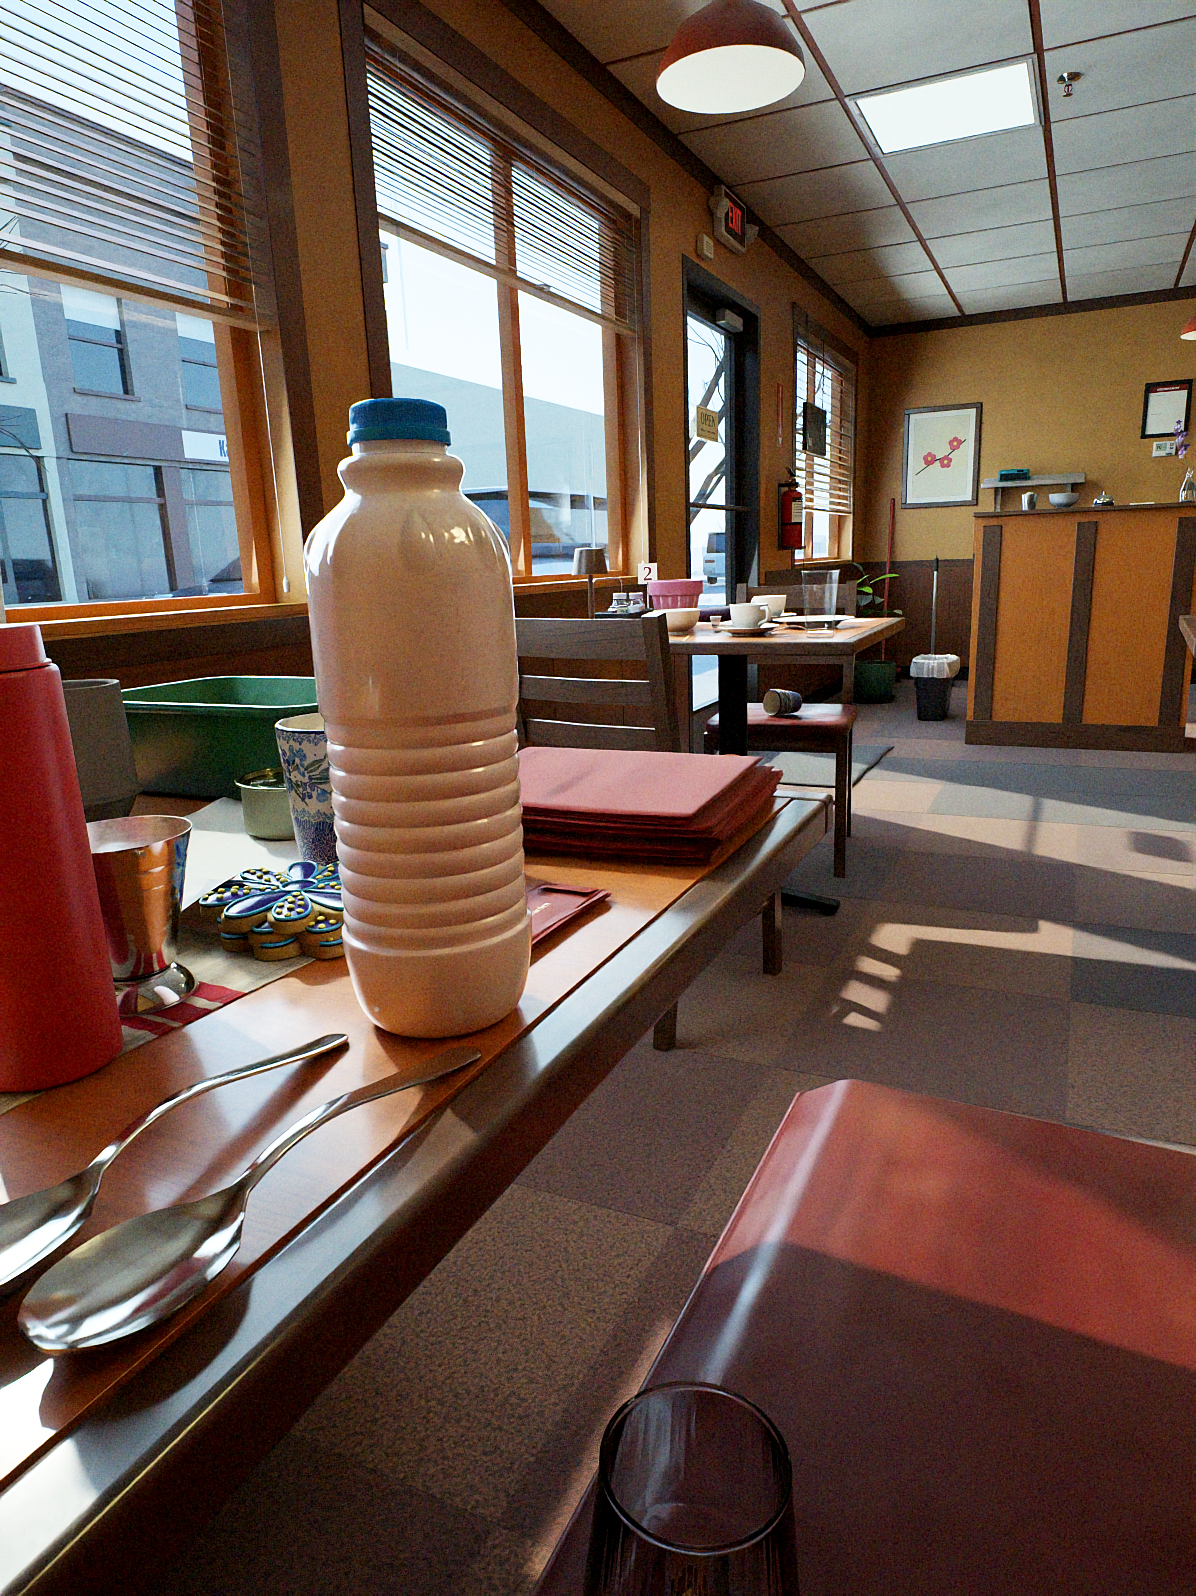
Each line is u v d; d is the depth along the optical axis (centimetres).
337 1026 42.5
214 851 69.6
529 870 62.9
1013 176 414.4
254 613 196.4
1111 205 454.8
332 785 39.5
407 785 37.4
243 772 82.1
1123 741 455.5
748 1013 210.2
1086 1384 59.5
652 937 51.0
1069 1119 167.3
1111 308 626.3
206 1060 39.9
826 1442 55.7
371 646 36.1
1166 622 438.6
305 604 209.1
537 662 300.1
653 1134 167.5
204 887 53.8
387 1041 41.0
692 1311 68.5
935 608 690.4
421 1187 31.3
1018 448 666.6
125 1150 33.9
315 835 61.5
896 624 262.8
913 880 290.1
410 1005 39.6
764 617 234.2
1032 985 218.4
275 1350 25.2
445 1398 116.0
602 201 323.5
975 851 315.3
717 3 217.5
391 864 38.2
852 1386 59.4
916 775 423.1
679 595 256.1
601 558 243.0
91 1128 35.3
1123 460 642.7
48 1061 37.6
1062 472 658.8
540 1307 129.6
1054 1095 174.7
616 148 323.2
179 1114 36.0
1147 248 524.7
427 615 36.0
